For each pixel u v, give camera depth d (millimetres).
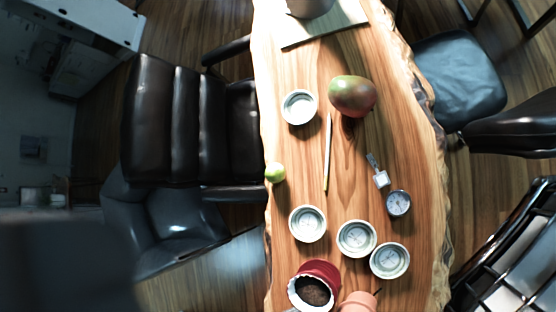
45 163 2808
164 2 2352
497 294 511
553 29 612
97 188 2600
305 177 519
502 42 808
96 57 2267
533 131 223
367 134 467
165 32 2169
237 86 953
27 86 2514
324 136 509
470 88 590
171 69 687
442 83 639
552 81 648
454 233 898
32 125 2669
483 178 856
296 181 527
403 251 392
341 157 488
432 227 383
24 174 2471
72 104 3555
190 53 1879
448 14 969
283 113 534
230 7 1738
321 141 511
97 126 2793
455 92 616
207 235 1025
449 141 964
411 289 381
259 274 1359
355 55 491
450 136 963
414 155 418
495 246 700
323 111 515
